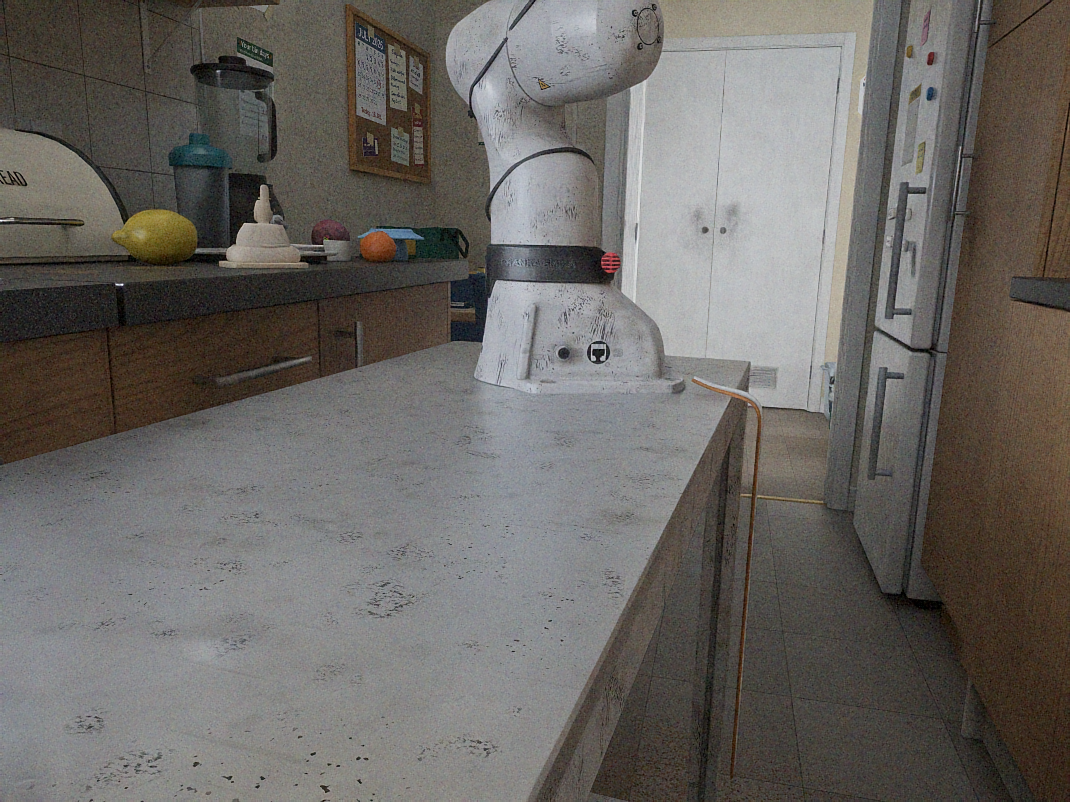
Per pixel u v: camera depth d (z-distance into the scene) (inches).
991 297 65.54
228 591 13.20
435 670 10.97
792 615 82.78
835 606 85.09
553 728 9.74
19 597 12.83
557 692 10.51
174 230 41.15
